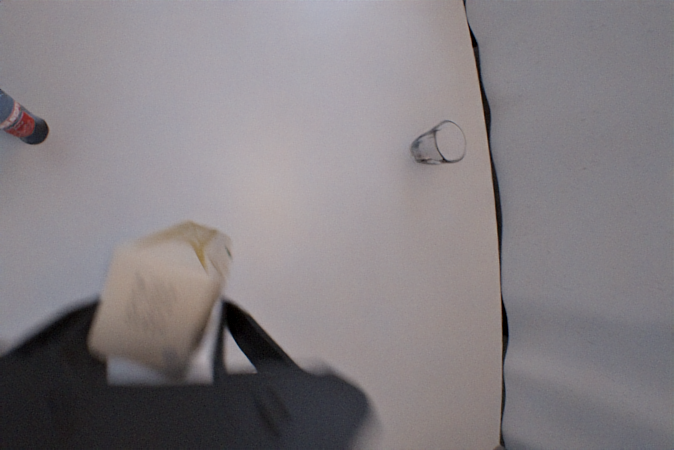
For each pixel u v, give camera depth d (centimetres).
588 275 49.6
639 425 39.1
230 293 42.9
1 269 30.4
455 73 64.7
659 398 37.6
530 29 55.6
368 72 54.7
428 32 62.0
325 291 49.1
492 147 67.9
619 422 42.5
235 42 44.5
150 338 8.6
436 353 58.7
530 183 61.2
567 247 53.8
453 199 62.1
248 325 10.5
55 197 33.8
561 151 53.4
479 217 65.4
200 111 42.1
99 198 36.2
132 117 38.2
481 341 64.5
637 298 41.3
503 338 118.8
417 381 56.4
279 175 46.8
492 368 66.1
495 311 66.8
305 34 49.6
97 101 36.2
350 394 5.4
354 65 53.5
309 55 49.8
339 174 51.1
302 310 47.3
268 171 46.1
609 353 46.5
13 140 31.5
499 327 67.4
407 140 57.7
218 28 43.5
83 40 35.3
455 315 61.2
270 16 47.1
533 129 58.0
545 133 55.6
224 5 43.9
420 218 58.1
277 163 46.7
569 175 53.0
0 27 30.1
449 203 61.6
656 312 38.3
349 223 51.5
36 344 7.8
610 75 43.7
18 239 31.5
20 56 31.6
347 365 50.2
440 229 60.2
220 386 5.1
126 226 37.5
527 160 60.7
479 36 67.9
